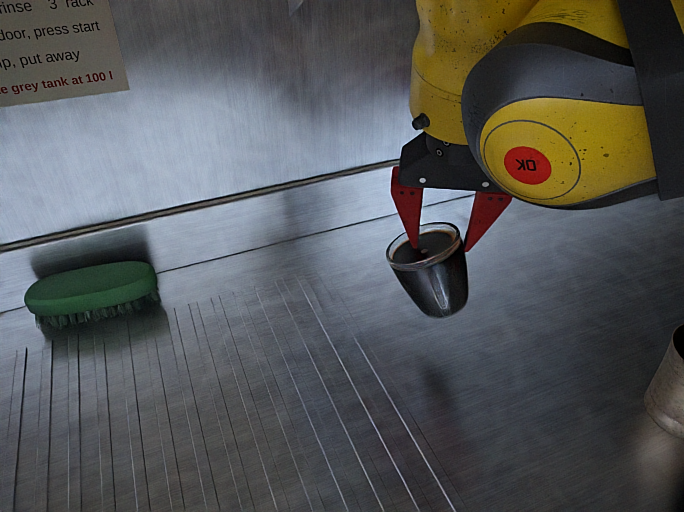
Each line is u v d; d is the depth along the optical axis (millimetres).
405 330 680
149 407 597
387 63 747
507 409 583
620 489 509
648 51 221
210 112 692
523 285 742
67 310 679
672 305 703
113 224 722
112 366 646
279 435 565
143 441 563
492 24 327
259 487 520
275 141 749
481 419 574
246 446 556
